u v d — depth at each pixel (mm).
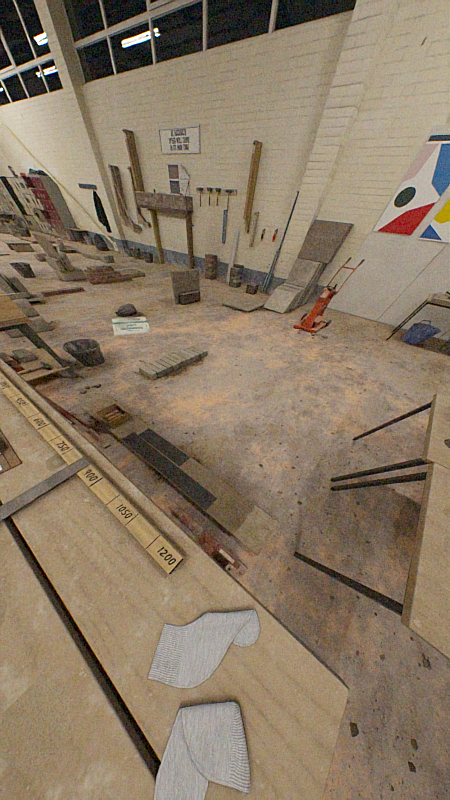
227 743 258
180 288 3252
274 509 1155
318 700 291
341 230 2927
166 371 1950
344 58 2054
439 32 1793
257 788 243
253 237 3845
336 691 298
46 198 6157
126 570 376
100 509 446
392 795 598
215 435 1501
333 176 2745
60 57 3538
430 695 733
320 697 293
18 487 465
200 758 250
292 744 265
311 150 2698
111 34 3122
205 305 3517
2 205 8297
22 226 8615
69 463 498
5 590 345
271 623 343
